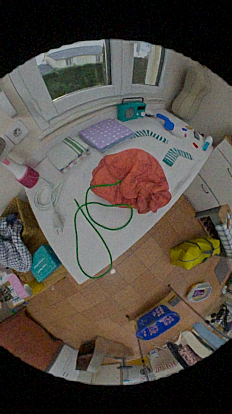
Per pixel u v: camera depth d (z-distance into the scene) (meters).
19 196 0.429
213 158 0.514
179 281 0.981
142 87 0.251
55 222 0.277
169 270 1.030
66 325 0.835
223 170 0.480
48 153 0.327
